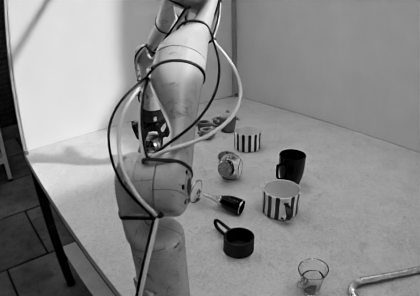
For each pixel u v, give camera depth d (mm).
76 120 1480
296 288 670
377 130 1413
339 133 1479
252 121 1635
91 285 1349
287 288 673
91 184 1098
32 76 1283
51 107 1382
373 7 1251
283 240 825
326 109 1602
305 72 1636
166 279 539
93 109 1521
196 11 685
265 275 714
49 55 1306
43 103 1352
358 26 1338
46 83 1335
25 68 1251
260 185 1081
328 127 1550
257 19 1768
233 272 728
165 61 553
